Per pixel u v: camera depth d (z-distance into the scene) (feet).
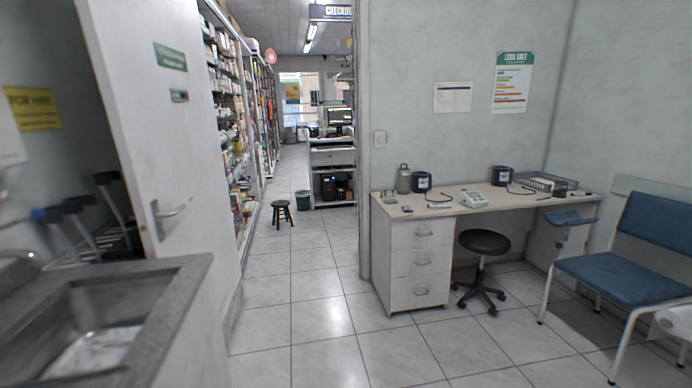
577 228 7.077
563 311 6.689
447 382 5.104
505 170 7.248
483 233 6.842
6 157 2.686
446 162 7.444
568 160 7.297
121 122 3.110
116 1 3.180
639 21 5.673
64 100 3.952
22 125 3.302
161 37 4.082
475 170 7.666
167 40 4.249
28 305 2.761
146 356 2.150
